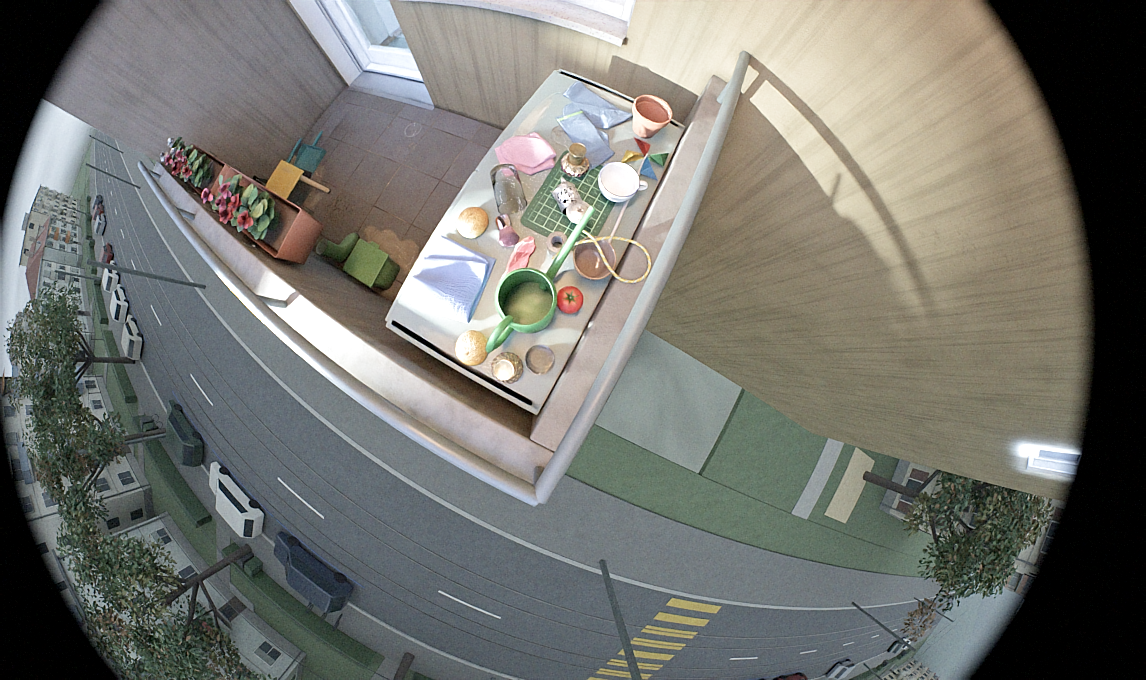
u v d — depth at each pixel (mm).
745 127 775
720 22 482
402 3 769
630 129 700
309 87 1313
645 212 700
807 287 1315
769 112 660
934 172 345
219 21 456
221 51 600
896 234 632
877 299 958
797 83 506
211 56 566
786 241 1144
